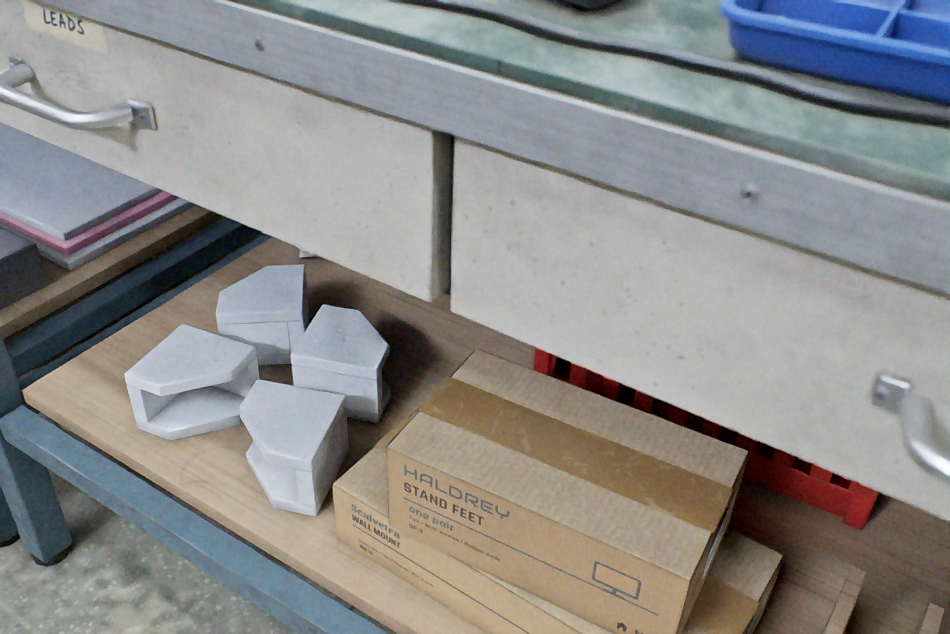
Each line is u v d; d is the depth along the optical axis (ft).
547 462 2.263
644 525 2.114
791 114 1.107
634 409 2.433
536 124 1.214
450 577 2.448
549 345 1.526
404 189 1.538
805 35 1.154
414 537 2.433
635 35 1.311
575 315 1.462
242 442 3.024
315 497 2.735
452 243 1.538
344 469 2.941
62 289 3.681
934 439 1.217
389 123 1.485
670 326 1.368
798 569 2.677
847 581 2.306
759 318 1.276
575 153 1.202
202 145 1.784
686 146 1.109
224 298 3.259
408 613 2.517
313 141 1.604
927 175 0.993
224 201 1.832
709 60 1.190
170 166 1.876
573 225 1.378
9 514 3.651
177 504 2.880
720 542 2.414
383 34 1.314
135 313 3.666
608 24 1.345
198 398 3.121
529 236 1.436
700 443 2.337
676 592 2.034
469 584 2.410
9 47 1.994
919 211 0.992
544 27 1.278
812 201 1.054
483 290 1.549
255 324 3.227
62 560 3.660
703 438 2.352
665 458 2.291
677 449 2.318
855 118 1.104
